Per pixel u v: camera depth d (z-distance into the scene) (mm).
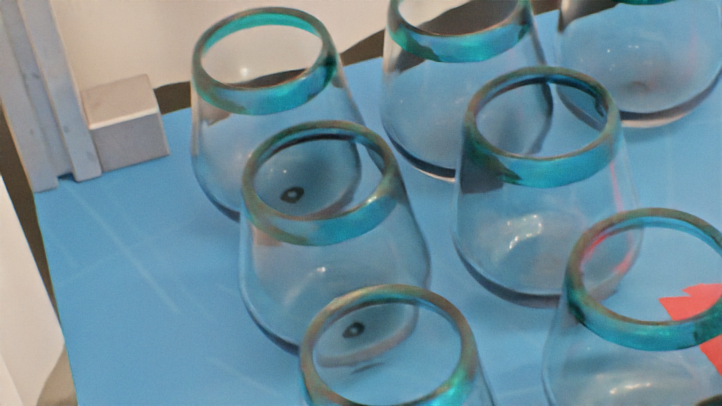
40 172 868
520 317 778
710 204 820
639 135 863
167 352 785
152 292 815
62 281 828
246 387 763
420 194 847
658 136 861
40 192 879
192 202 861
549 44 927
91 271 831
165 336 793
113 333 798
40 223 861
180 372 775
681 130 862
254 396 759
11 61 813
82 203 869
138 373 777
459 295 792
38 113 852
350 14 929
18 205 1186
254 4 901
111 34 891
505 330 773
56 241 850
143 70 922
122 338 795
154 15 900
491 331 773
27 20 799
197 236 842
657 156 850
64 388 1336
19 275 738
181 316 801
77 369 783
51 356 781
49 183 875
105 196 871
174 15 902
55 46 815
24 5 793
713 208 818
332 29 927
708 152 848
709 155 846
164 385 770
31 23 801
